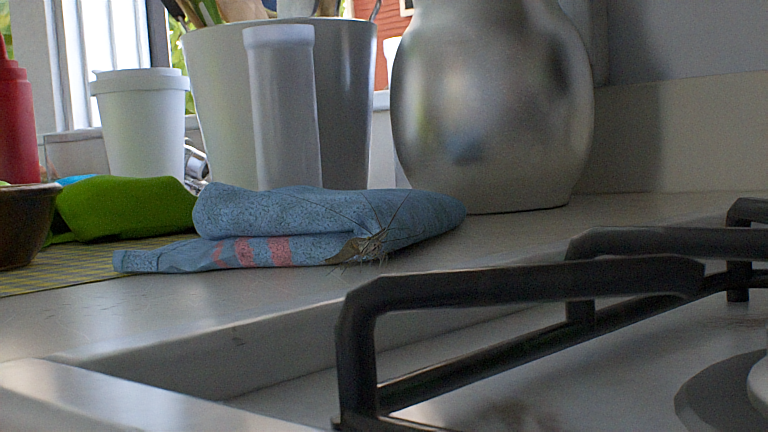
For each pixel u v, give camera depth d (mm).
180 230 701
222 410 185
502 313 369
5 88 1002
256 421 176
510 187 682
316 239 460
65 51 1522
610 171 820
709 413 220
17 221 522
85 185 679
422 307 210
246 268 474
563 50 679
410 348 323
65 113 1543
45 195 535
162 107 880
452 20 680
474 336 335
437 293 208
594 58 811
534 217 644
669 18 786
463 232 577
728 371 254
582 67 694
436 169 692
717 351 289
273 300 367
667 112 777
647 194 782
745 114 731
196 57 795
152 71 874
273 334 286
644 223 481
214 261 464
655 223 477
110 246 641
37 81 1562
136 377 252
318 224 461
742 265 358
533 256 389
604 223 571
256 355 281
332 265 461
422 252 489
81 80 1538
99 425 184
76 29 1531
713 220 504
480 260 382
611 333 325
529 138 668
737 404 223
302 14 775
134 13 1607
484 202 691
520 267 210
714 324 327
